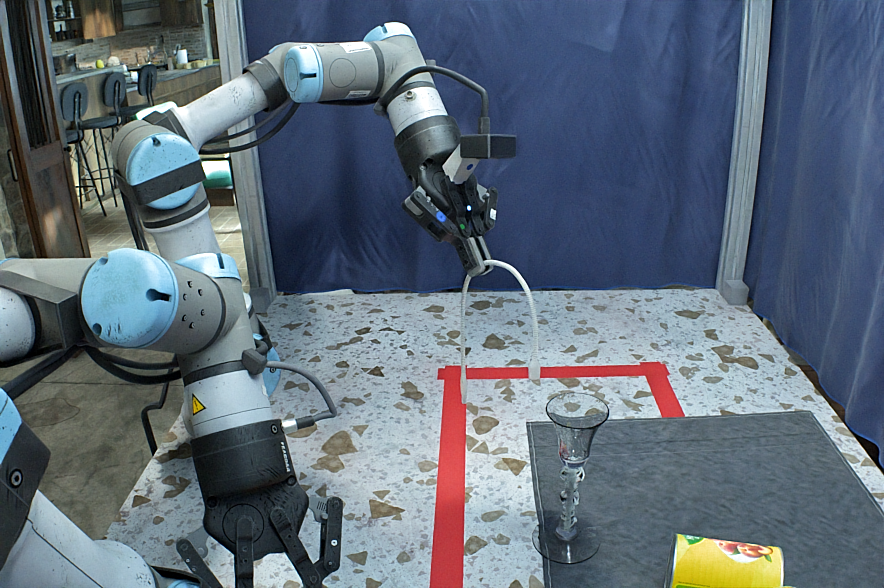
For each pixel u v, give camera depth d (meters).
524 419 0.896
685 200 1.222
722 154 1.166
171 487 0.772
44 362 0.407
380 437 0.868
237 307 0.498
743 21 1.047
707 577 0.539
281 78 0.746
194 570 0.445
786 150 1.026
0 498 0.235
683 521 0.694
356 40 1.104
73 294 0.398
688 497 0.729
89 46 10.065
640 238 1.244
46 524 0.285
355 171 1.203
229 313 0.482
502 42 1.101
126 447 2.316
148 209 0.628
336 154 1.201
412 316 1.198
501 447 0.841
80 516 1.962
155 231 0.641
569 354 1.055
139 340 0.387
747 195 1.149
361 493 0.766
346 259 1.290
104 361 0.442
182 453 0.836
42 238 2.663
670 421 0.868
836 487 0.719
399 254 1.280
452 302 1.248
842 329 0.867
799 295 1.005
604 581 0.624
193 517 0.724
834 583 0.588
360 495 0.763
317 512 0.502
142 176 0.593
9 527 0.239
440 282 1.294
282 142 1.179
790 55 0.972
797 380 0.949
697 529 0.681
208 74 8.282
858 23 0.784
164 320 0.393
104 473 2.172
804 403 0.892
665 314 1.174
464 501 0.750
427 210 0.670
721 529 0.677
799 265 0.999
